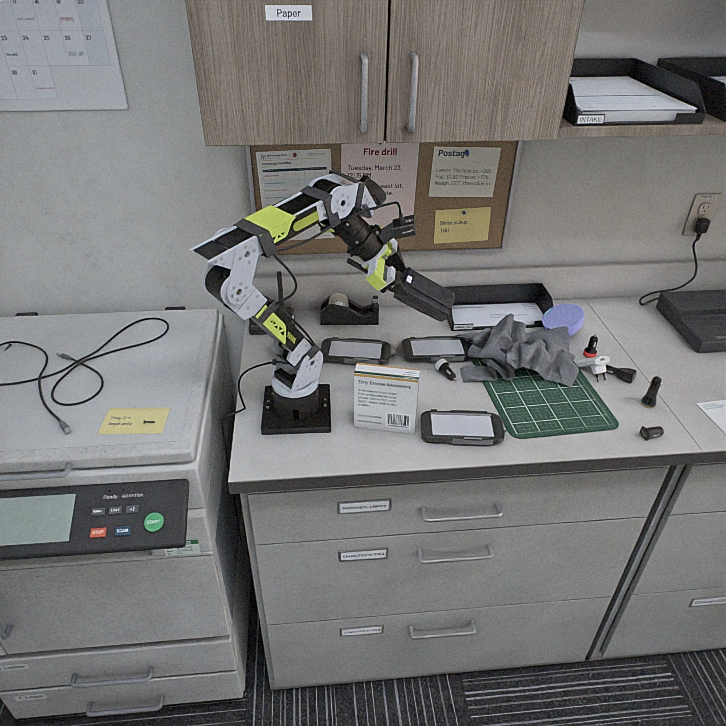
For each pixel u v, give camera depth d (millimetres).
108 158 1363
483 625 1575
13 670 1435
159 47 1244
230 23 927
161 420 1174
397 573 1405
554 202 1530
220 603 1357
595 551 1429
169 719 1642
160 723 1634
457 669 1699
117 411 1193
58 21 1197
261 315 1046
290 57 962
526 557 1417
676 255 1656
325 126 1030
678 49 1330
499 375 1394
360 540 1321
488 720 1649
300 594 1417
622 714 1665
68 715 1647
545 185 1501
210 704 1674
